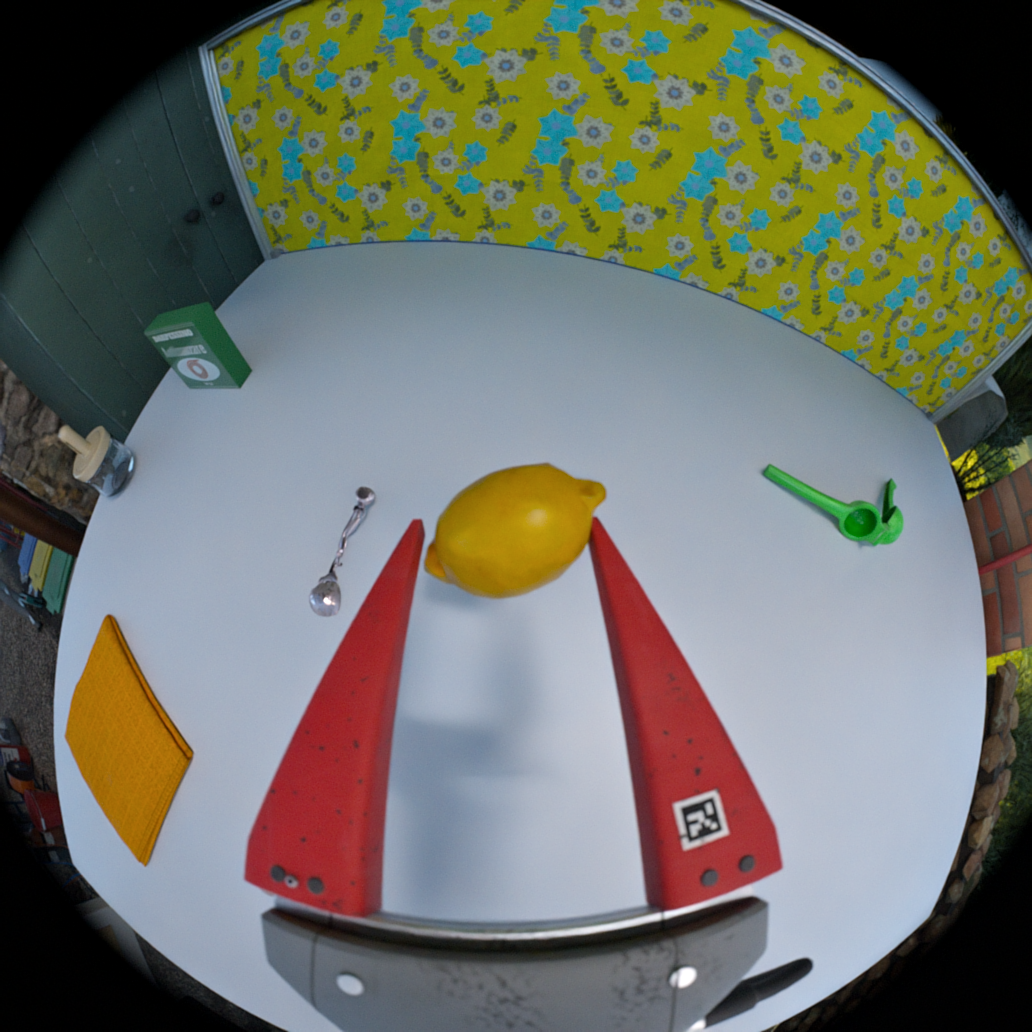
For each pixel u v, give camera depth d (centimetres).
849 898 15.2
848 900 15.1
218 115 16.3
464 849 21.3
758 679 27.8
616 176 36.1
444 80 22.6
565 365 39.9
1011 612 27.3
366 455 33.7
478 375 38.4
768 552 32.8
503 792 23.5
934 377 41.7
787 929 15.2
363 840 5.5
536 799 23.4
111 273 24.7
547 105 26.5
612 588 11.2
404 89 23.4
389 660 9.2
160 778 17.7
